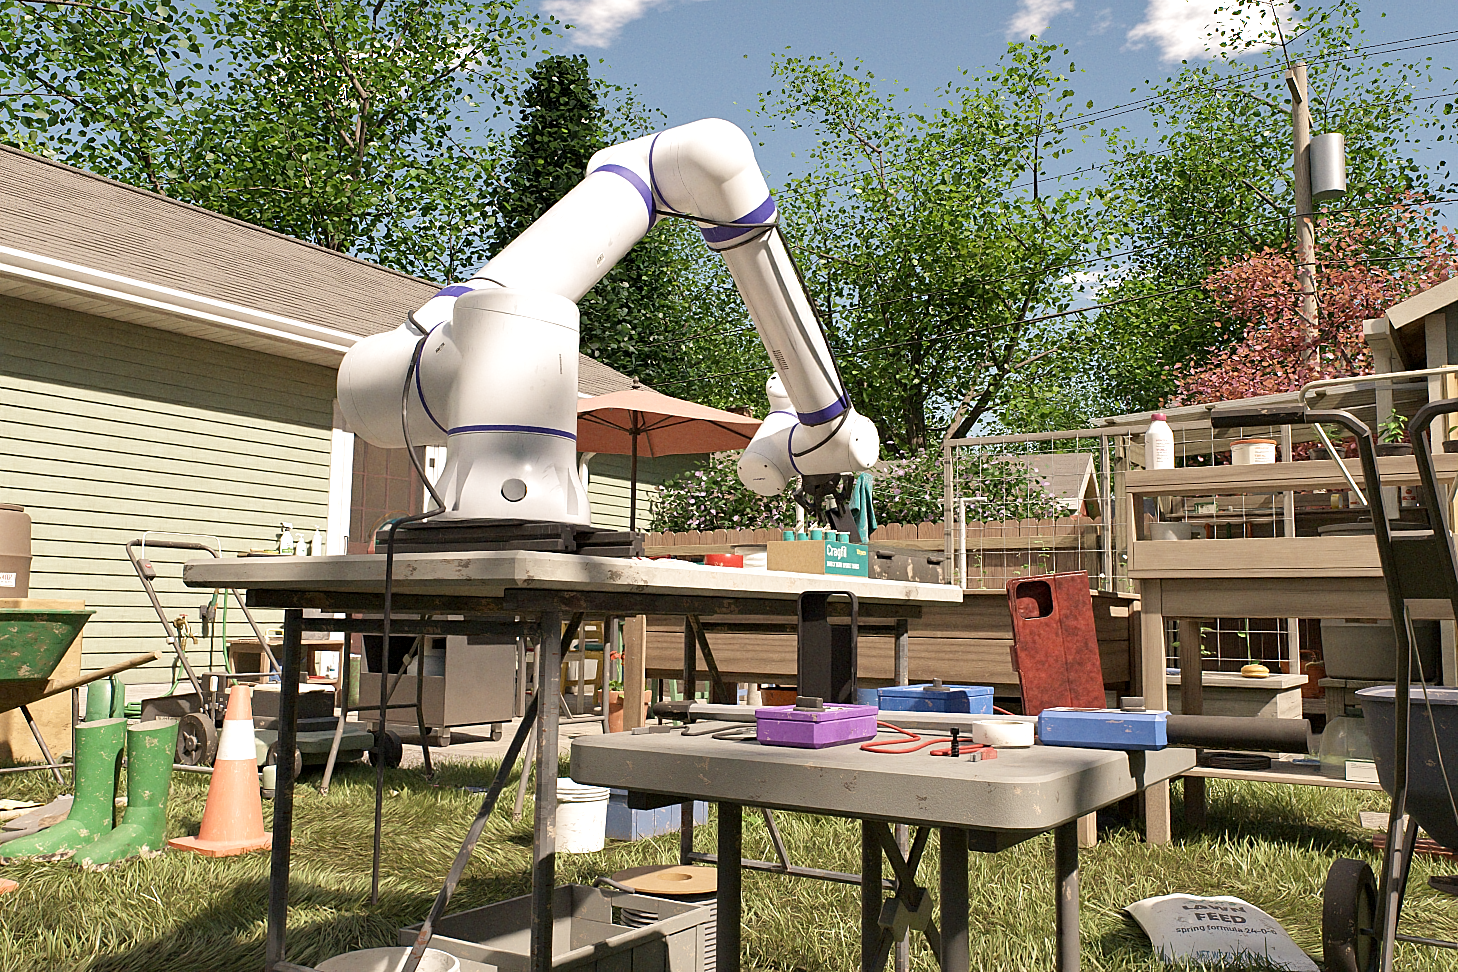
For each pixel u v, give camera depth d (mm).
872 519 7638
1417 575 1649
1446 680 5943
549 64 22900
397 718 6311
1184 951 2402
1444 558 1605
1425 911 2861
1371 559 3364
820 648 1471
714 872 2250
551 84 22940
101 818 3299
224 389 8665
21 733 5251
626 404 7760
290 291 10007
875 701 8934
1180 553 3646
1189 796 4060
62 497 7663
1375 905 2242
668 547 11426
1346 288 13250
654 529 12916
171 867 3085
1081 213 21839
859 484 7669
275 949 1603
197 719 5003
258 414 8901
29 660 4378
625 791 3638
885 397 24468
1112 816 4284
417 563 1354
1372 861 3361
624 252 1892
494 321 1435
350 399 1580
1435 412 1470
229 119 18899
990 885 3099
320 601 1688
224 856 3326
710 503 12477
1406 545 1625
